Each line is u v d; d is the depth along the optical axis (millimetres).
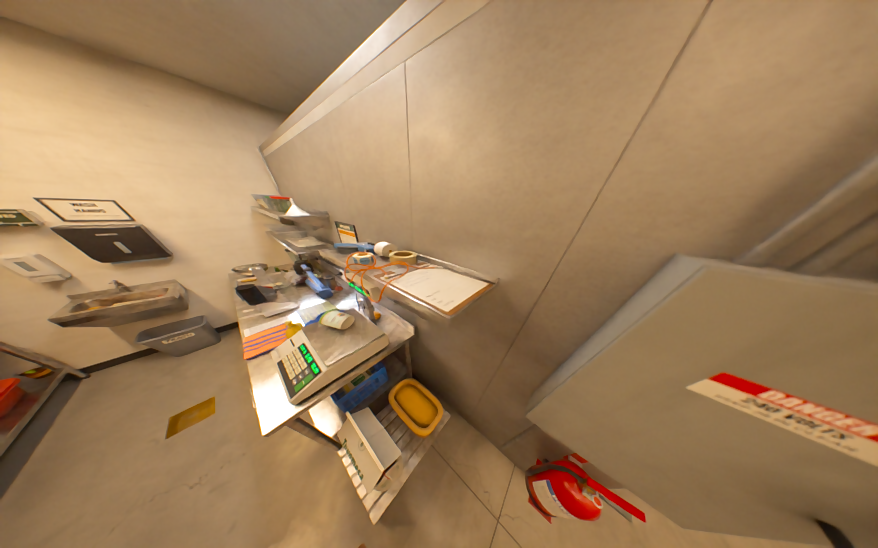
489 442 1114
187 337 1539
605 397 356
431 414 994
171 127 1197
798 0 162
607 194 296
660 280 275
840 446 198
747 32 181
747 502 280
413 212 620
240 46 880
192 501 839
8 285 1043
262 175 1603
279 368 734
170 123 1188
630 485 416
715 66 198
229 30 797
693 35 198
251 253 1781
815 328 176
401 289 457
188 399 1251
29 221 981
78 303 1168
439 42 351
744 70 189
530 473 707
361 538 771
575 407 417
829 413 193
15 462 925
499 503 884
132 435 1052
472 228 495
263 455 1001
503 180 389
